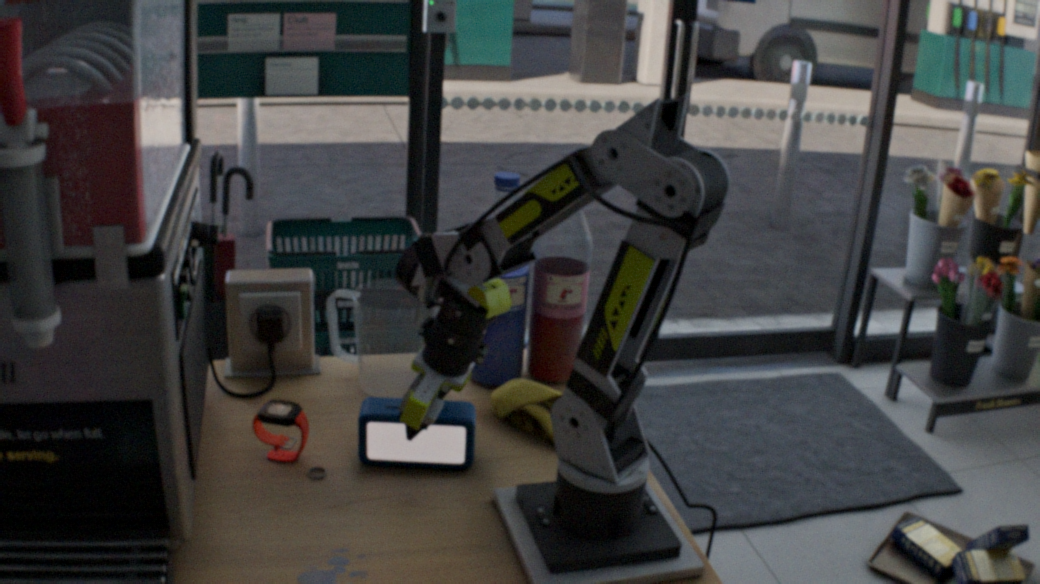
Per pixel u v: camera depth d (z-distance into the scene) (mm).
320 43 2591
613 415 896
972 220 3350
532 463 1129
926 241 3208
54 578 777
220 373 1280
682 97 824
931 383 3148
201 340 1083
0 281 726
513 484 1084
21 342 761
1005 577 2245
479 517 1019
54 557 806
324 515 998
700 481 2749
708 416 3125
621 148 811
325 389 1263
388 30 2630
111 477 830
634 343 928
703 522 2545
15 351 762
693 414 3132
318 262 2439
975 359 3083
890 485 2760
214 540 936
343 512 1007
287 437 1096
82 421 801
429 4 2668
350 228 2725
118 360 791
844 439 3023
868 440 3022
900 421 3169
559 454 951
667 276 884
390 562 933
